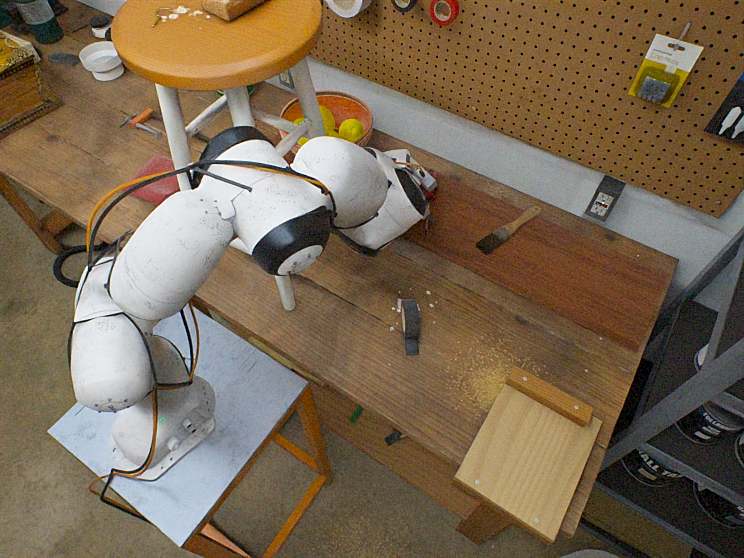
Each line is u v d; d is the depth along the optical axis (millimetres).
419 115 1430
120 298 670
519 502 935
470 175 1441
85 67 1664
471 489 957
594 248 1287
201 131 1555
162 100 876
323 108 1454
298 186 662
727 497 1078
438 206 1371
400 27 1237
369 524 1748
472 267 1256
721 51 898
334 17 1329
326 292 1219
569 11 994
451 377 1094
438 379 1091
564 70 1082
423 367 1107
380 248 1020
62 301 2268
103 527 1747
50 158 1490
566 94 1118
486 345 1136
